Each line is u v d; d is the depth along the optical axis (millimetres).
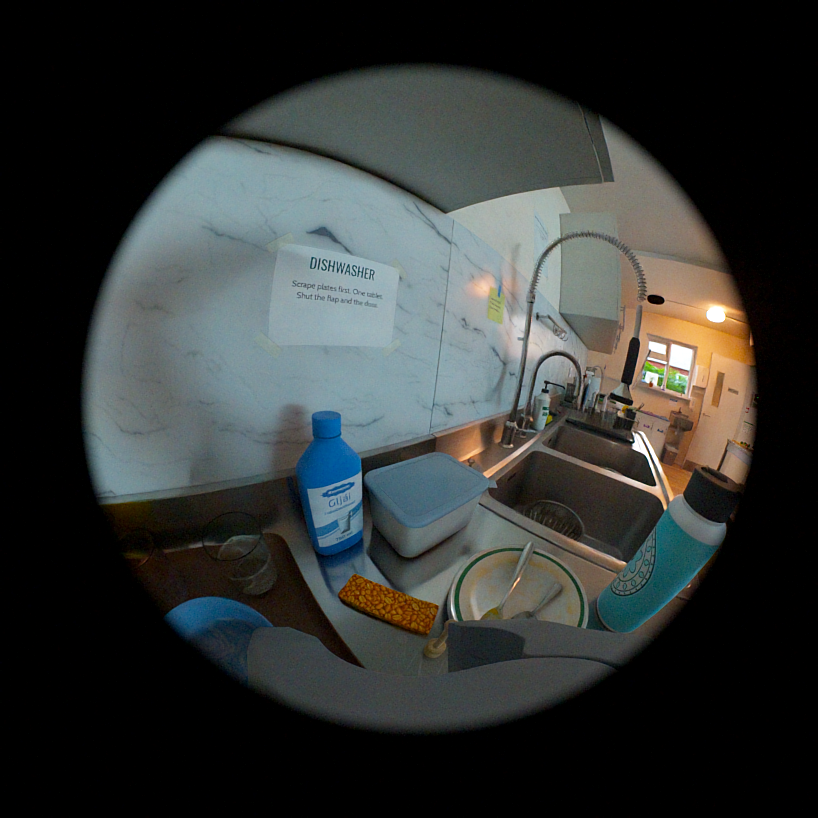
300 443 311
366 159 210
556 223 879
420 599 211
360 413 375
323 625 146
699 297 1014
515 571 222
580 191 831
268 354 249
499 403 735
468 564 245
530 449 732
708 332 1465
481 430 643
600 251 796
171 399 164
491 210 478
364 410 379
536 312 803
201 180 95
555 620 148
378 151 192
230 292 190
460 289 462
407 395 438
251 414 249
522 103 76
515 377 780
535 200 657
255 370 241
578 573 225
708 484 80
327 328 295
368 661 119
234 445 238
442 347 471
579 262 909
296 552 248
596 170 132
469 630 62
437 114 118
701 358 1656
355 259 289
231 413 229
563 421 1123
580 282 937
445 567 266
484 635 55
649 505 407
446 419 547
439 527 285
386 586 226
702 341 1594
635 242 1041
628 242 1101
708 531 63
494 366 647
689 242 578
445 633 114
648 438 2338
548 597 179
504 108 91
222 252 163
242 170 125
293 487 293
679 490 1414
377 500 284
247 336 223
